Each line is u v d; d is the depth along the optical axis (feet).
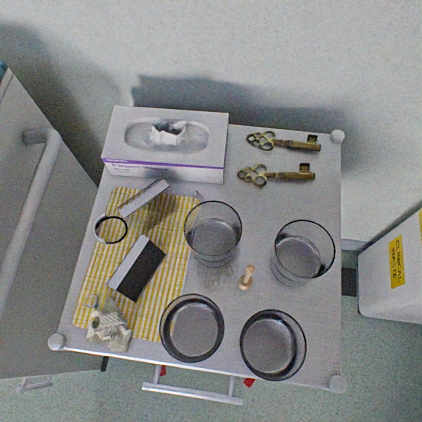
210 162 1.920
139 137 2.041
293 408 4.084
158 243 1.946
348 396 4.117
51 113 2.823
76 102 2.643
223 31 1.885
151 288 1.851
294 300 1.815
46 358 2.631
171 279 1.867
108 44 2.080
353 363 4.253
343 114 2.354
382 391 4.128
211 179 2.052
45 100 2.674
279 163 2.131
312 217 1.990
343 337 4.370
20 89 1.985
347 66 1.984
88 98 2.578
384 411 4.049
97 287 1.860
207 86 2.289
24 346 2.321
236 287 1.849
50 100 2.665
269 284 1.850
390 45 1.822
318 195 2.042
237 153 2.166
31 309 2.353
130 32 1.978
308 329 1.759
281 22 1.788
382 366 4.232
